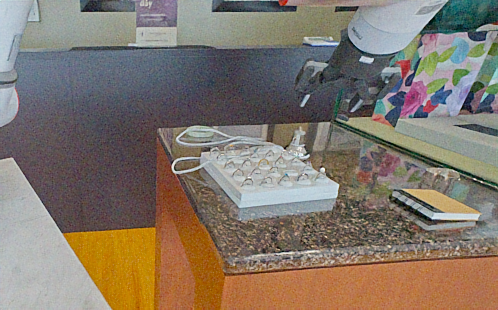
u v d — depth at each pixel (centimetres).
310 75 53.9
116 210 200.6
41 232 49.0
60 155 181.2
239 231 48.5
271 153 69.6
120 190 194.8
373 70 47.4
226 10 299.8
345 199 56.9
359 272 46.5
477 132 74.5
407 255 45.7
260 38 315.2
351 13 314.1
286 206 54.9
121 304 152.5
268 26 311.1
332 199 56.9
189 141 84.9
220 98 176.5
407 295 49.7
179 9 296.7
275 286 46.0
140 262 179.2
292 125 97.4
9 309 35.9
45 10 285.9
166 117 178.0
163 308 112.5
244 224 50.1
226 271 43.8
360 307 49.9
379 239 46.5
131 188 195.0
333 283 46.9
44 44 297.8
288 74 174.5
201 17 301.5
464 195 58.0
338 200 56.6
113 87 168.0
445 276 48.6
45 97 166.6
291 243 45.7
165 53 163.3
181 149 79.7
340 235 47.4
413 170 67.7
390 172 66.9
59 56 158.7
